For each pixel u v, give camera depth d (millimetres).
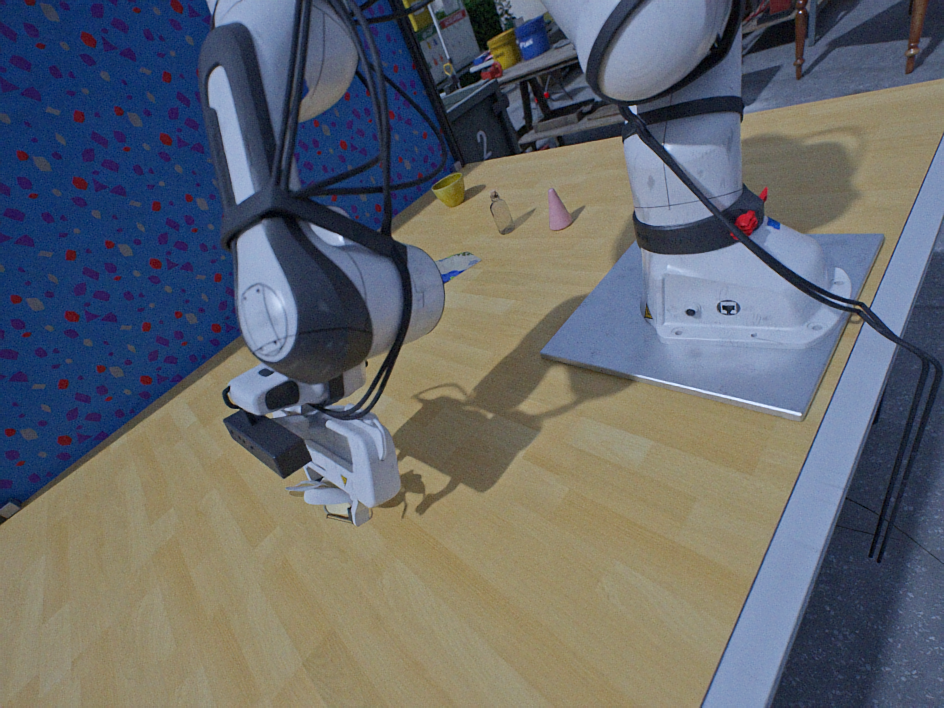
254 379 408
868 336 458
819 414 416
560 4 371
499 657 374
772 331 482
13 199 905
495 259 944
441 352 761
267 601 518
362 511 467
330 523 569
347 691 405
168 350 1141
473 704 357
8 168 892
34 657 610
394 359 354
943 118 673
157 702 478
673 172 408
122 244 1036
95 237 1001
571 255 825
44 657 602
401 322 343
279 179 279
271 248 281
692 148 422
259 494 675
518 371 640
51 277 966
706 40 329
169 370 1152
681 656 326
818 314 473
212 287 1180
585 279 746
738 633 324
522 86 3994
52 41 896
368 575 488
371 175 1417
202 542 646
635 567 383
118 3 949
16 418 975
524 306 761
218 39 297
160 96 1027
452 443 586
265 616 503
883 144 686
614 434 493
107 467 966
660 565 376
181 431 948
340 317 284
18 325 947
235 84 290
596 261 774
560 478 479
